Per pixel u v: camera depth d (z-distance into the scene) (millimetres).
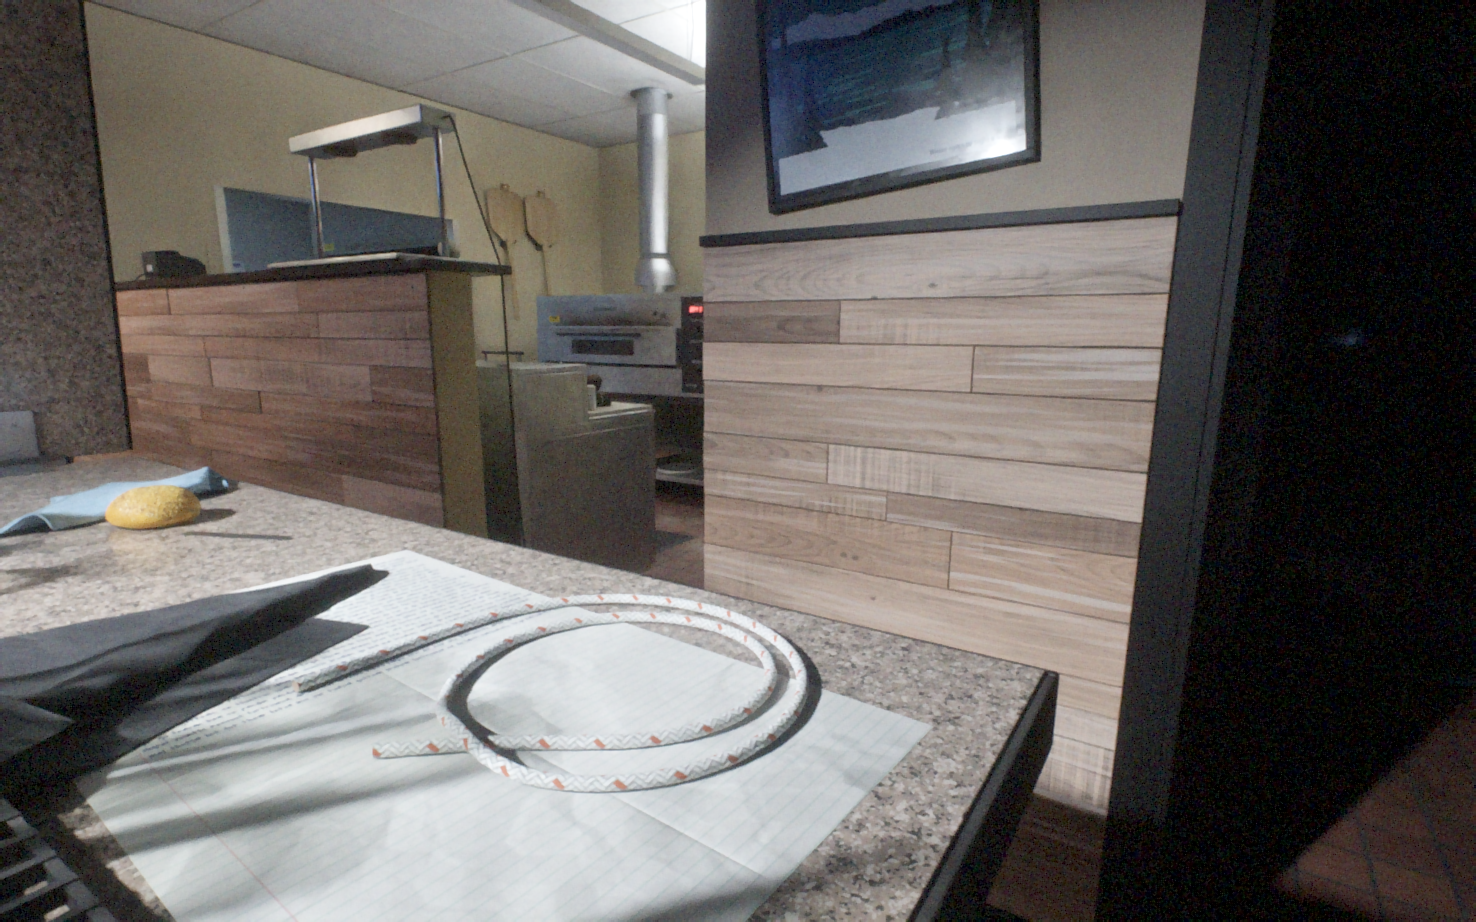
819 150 1459
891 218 1423
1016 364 1331
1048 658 1387
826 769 329
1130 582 1291
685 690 400
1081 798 1396
